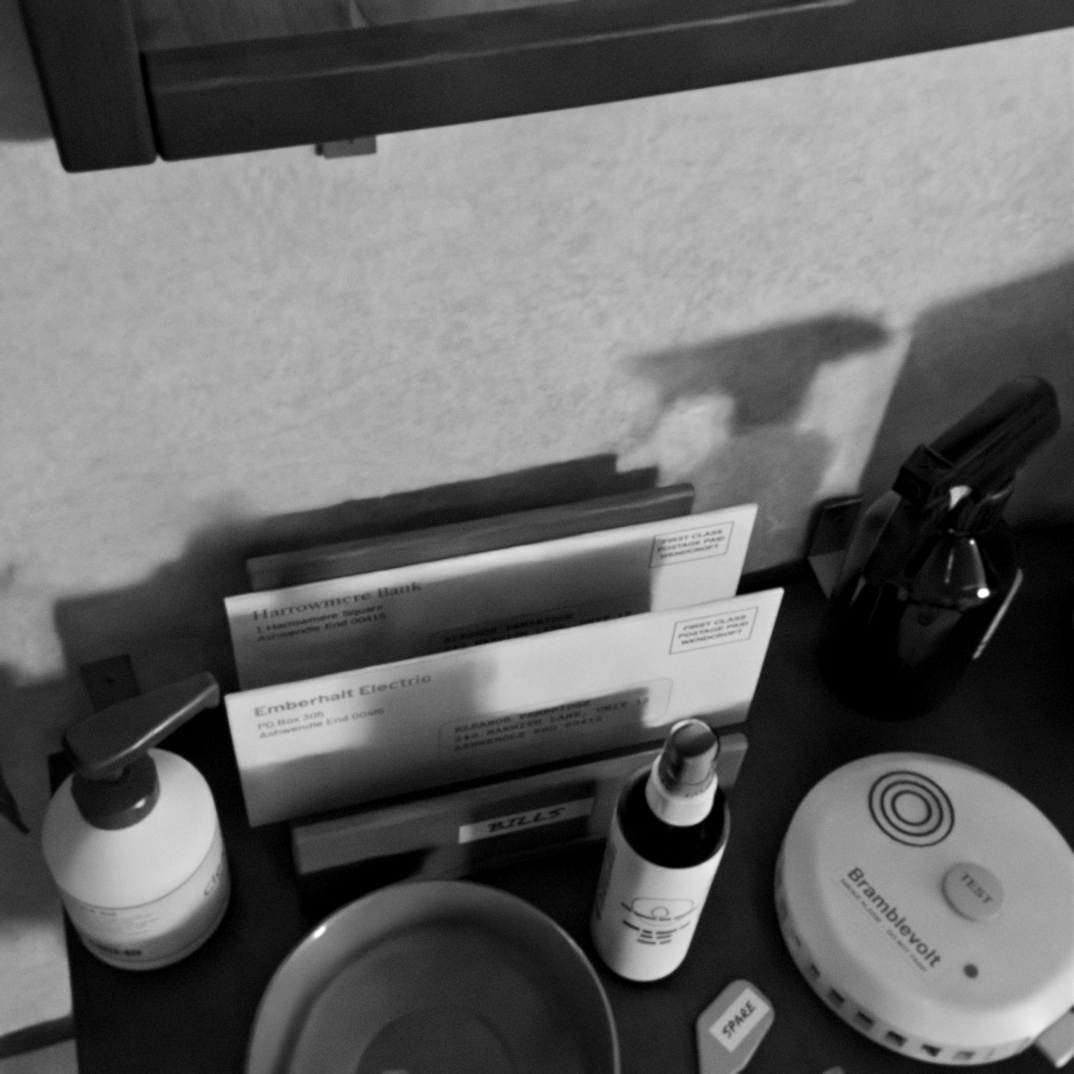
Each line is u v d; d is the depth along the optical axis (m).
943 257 0.624
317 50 0.440
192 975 0.627
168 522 0.607
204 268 0.508
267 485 0.607
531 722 0.655
